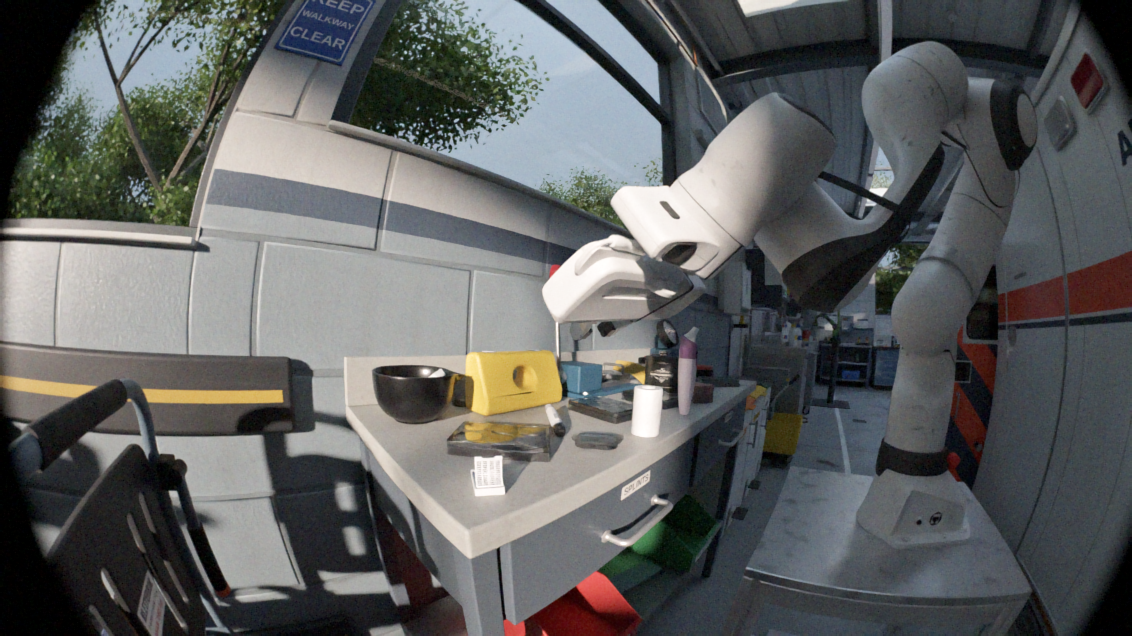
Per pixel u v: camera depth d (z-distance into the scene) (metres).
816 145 0.191
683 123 1.785
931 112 0.172
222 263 0.321
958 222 0.253
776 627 0.693
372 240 0.540
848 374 5.381
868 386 5.291
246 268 0.358
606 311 0.312
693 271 0.274
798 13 1.408
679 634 0.752
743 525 1.411
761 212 0.236
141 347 0.197
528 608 0.290
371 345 0.548
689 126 1.760
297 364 0.436
